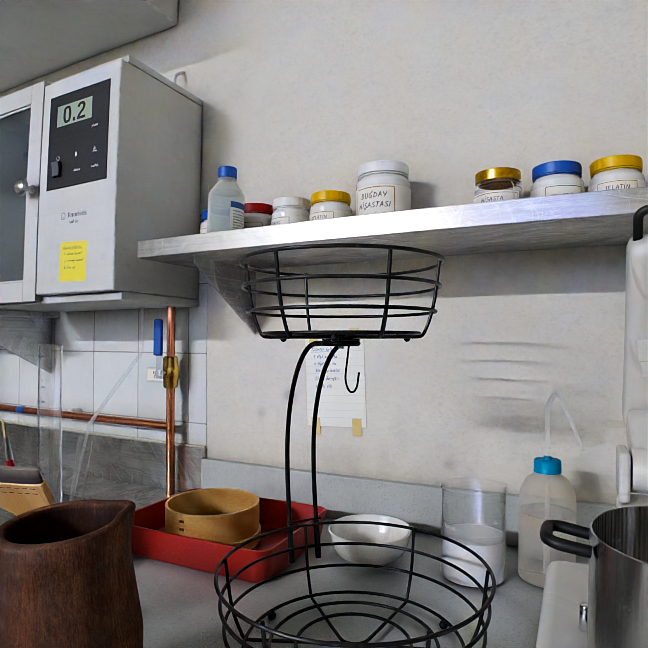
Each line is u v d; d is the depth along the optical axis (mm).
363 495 920
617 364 769
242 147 1086
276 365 1030
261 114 1068
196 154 1113
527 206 626
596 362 782
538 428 815
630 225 637
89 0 1072
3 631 370
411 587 675
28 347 1267
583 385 789
